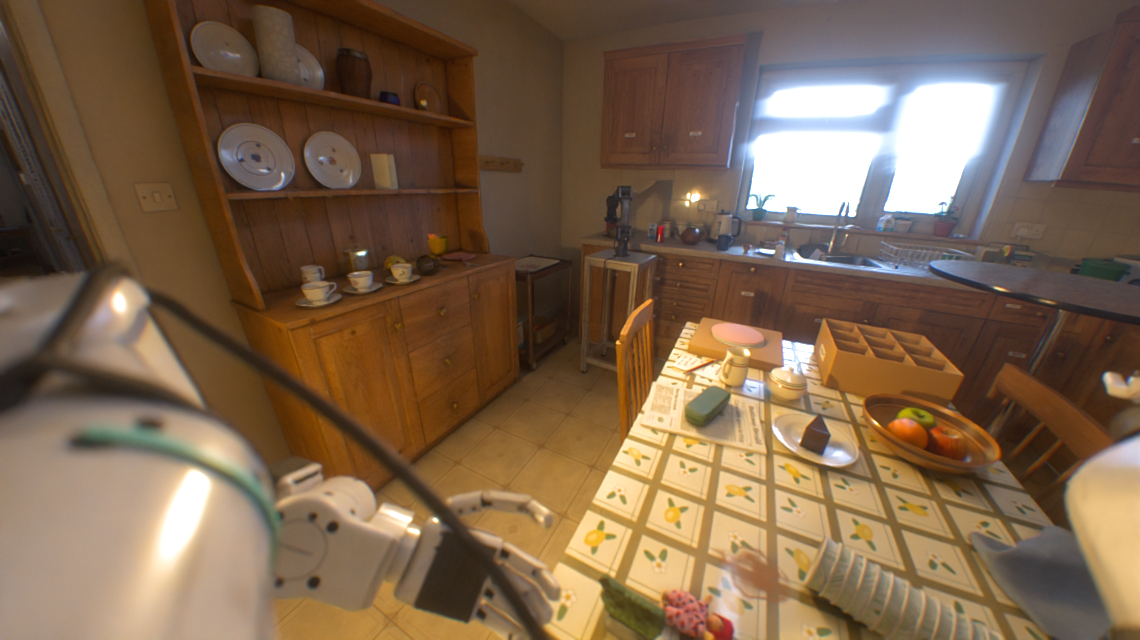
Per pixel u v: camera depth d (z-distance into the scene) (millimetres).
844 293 1899
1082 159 1445
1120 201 1588
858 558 430
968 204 2008
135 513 71
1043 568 441
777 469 676
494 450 1708
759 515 579
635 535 544
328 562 262
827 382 960
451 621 1006
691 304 2347
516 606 129
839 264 1892
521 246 2763
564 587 466
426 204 1834
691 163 2303
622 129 2440
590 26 2436
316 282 1168
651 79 2248
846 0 1875
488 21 1991
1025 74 1707
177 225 1020
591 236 2628
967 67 1813
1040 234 1774
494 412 1996
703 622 410
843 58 1980
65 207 1767
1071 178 1484
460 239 2105
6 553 52
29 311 104
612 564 497
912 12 1767
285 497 281
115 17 811
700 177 2579
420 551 318
